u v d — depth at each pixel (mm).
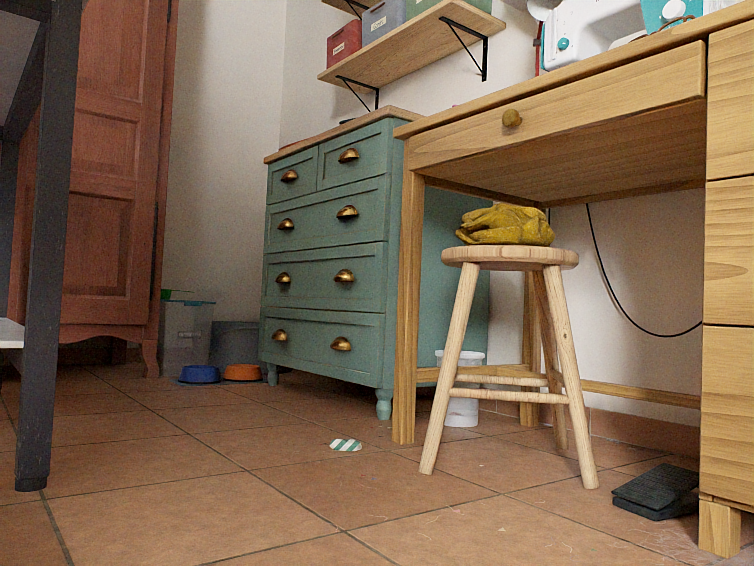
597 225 1556
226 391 1979
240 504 884
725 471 751
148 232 2189
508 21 1864
